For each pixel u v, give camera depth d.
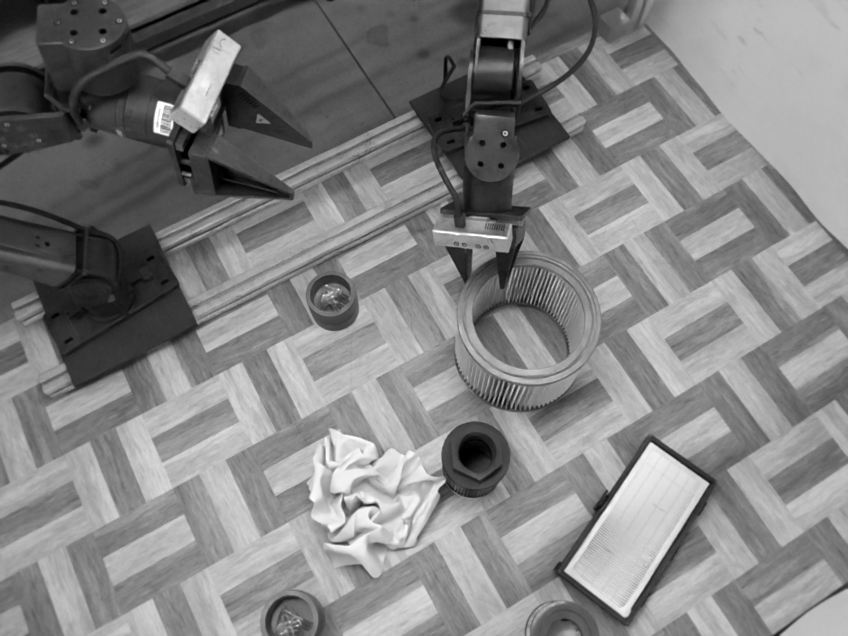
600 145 1.198
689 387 1.040
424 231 1.141
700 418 1.023
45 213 0.887
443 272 1.114
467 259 0.944
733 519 0.970
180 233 1.111
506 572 0.949
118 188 2.054
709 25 1.154
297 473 1.001
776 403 1.029
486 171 0.801
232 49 0.637
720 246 1.125
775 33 1.035
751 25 1.072
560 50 1.274
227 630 0.926
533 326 1.078
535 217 1.148
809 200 1.140
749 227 1.137
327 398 1.041
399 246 1.131
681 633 0.917
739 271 1.108
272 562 0.957
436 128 1.158
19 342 1.079
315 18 2.282
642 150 1.193
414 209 1.131
